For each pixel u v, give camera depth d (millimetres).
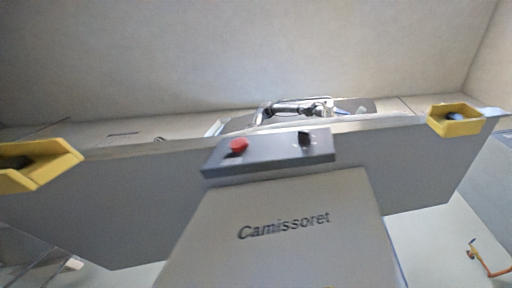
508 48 2188
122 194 427
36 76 1779
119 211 455
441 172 656
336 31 2089
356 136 471
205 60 1991
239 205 425
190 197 477
